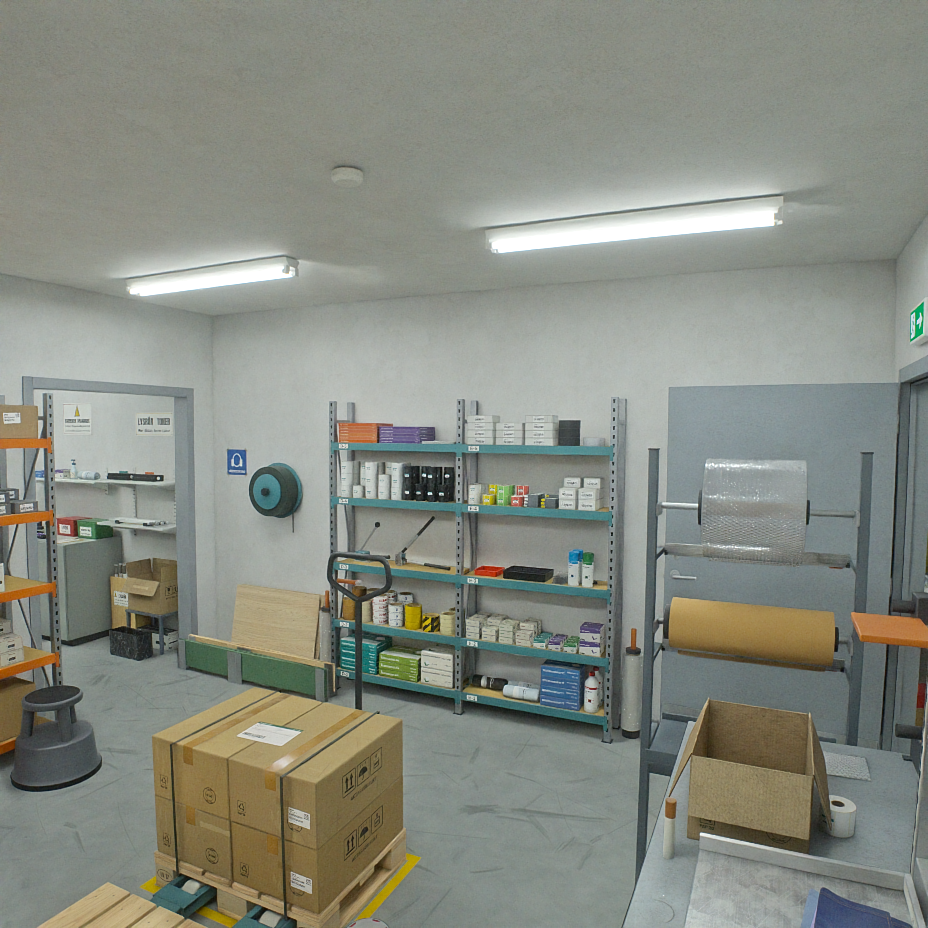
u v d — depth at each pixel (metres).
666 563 3.724
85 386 4.312
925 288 2.705
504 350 4.303
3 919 2.317
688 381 3.845
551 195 2.580
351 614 4.622
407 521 4.655
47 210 2.710
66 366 4.197
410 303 4.569
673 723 2.474
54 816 3.004
